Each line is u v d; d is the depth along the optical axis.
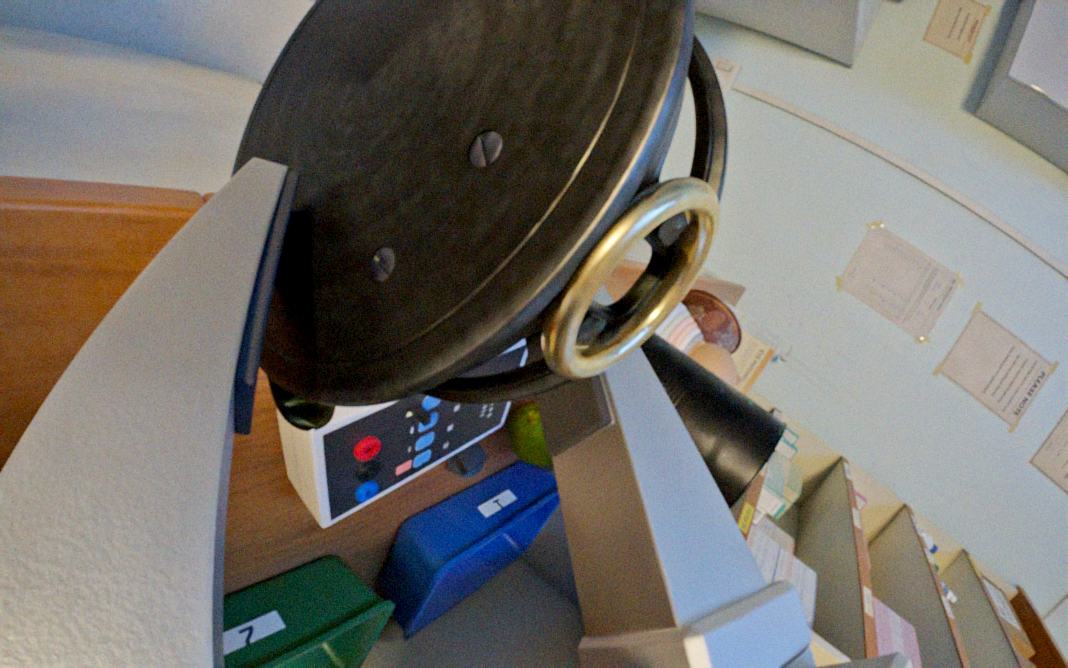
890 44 0.935
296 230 0.057
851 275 1.083
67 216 0.090
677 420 0.068
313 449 0.174
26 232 0.081
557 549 0.577
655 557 0.051
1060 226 0.737
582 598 0.060
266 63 0.752
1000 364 0.861
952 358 0.939
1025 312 0.815
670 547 0.052
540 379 0.065
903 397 1.019
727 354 0.435
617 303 0.059
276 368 0.055
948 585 0.844
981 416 0.894
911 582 0.723
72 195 0.092
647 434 0.062
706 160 0.056
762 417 0.302
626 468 0.058
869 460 1.075
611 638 0.053
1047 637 0.586
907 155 0.961
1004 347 0.853
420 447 0.242
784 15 0.956
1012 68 0.605
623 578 0.054
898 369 1.025
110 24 0.485
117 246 0.107
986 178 0.845
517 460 0.523
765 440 0.287
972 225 0.882
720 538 0.058
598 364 0.053
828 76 1.050
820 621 0.577
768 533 0.751
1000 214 0.834
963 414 0.924
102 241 0.102
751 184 1.216
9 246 0.078
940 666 0.474
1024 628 0.671
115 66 0.324
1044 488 0.780
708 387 0.316
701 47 0.059
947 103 0.875
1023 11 0.625
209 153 0.211
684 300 0.590
